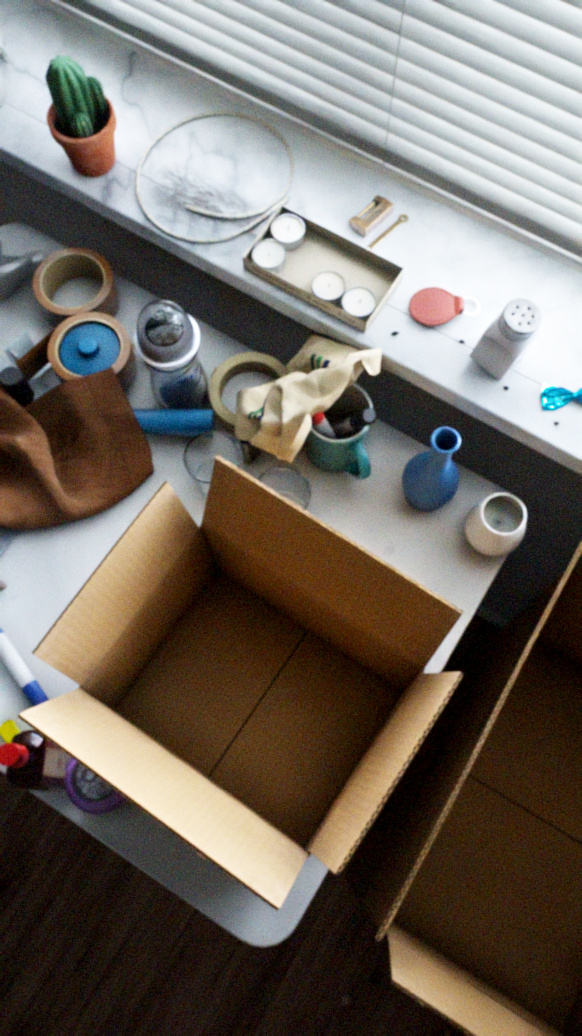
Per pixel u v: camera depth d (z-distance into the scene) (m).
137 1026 1.478
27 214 1.317
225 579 0.987
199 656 0.958
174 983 1.499
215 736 0.930
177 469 1.037
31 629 0.974
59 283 1.118
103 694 0.867
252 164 1.037
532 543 1.298
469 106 0.758
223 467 0.767
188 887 0.885
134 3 0.887
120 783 0.680
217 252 0.996
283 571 0.813
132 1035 1.474
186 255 1.013
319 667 0.953
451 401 0.955
